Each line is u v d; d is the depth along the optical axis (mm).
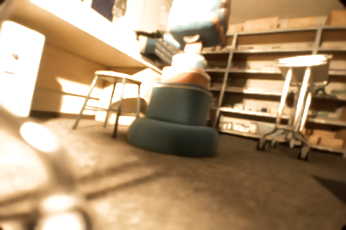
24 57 832
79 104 1663
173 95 914
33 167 435
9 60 785
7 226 224
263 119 2642
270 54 2421
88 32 962
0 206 266
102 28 1700
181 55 999
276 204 438
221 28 970
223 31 1008
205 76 986
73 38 1094
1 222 228
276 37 2449
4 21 184
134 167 556
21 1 713
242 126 2422
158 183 460
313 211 426
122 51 1208
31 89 888
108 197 351
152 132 823
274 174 731
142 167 568
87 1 1576
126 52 1233
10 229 220
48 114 1434
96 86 1725
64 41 1179
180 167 633
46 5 751
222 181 550
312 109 2370
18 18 900
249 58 2686
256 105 2704
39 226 136
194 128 849
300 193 545
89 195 347
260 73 2437
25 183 353
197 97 890
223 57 2818
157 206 346
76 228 142
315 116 2041
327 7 2184
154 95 978
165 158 727
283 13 2491
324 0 2065
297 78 1653
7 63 781
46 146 158
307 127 2380
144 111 1624
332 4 2093
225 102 2878
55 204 151
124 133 1232
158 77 1706
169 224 295
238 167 760
